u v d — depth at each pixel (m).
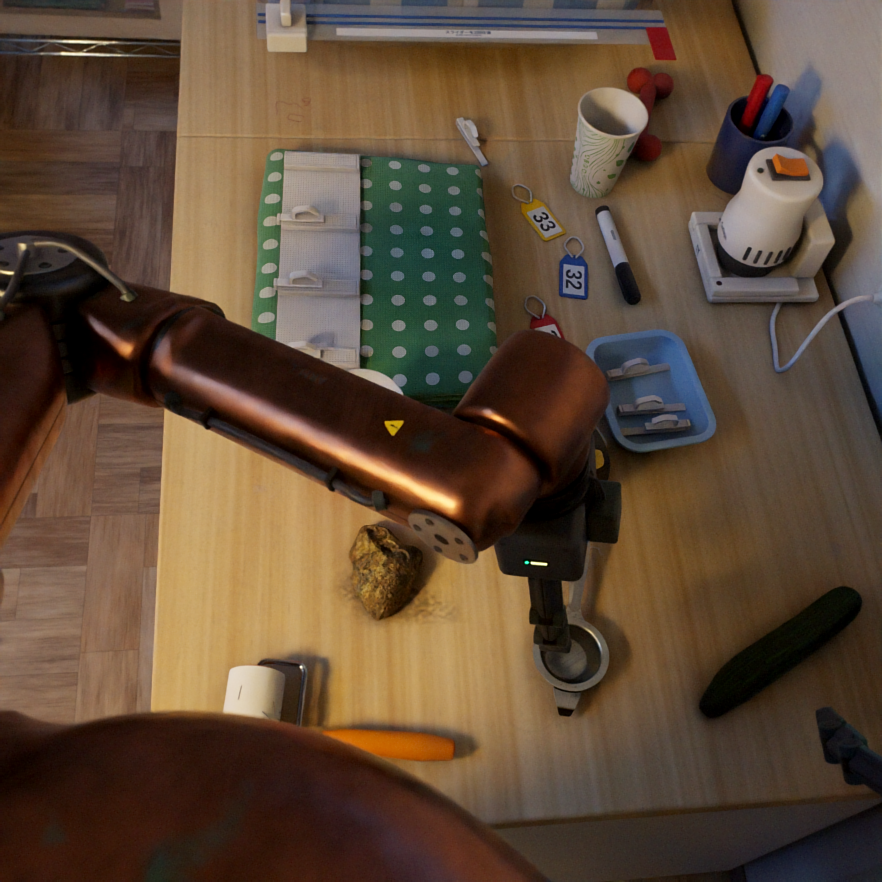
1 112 2.209
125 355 0.675
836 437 1.118
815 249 1.157
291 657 0.935
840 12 1.205
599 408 0.628
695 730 0.942
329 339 1.054
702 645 0.983
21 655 1.649
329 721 0.910
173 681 0.913
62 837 0.335
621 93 1.192
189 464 1.019
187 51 1.303
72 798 0.344
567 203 1.244
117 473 1.823
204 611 0.948
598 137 1.161
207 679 0.917
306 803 0.355
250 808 0.350
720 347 1.161
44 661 1.648
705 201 1.270
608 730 0.933
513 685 0.944
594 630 0.959
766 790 0.922
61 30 2.043
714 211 1.264
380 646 0.949
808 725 0.955
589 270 1.196
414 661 0.945
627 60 1.383
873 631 1.009
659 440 1.088
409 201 1.163
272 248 1.111
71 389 0.721
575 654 0.965
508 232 1.212
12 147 2.165
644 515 1.045
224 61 1.301
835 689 0.975
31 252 0.700
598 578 1.006
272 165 1.173
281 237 1.113
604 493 0.708
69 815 0.340
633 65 1.380
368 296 1.090
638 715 0.943
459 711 0.927
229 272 1.140
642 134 1.277
